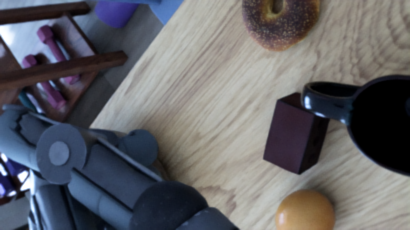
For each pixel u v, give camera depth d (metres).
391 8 0.612
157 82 0.822
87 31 1.927
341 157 0.685
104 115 0.895
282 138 0.667
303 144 0.653
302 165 0.663
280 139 0.669
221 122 0.774
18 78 1.499
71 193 0.192
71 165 0.187
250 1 0.682
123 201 0.180
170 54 0.799
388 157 0.550
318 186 0.710
